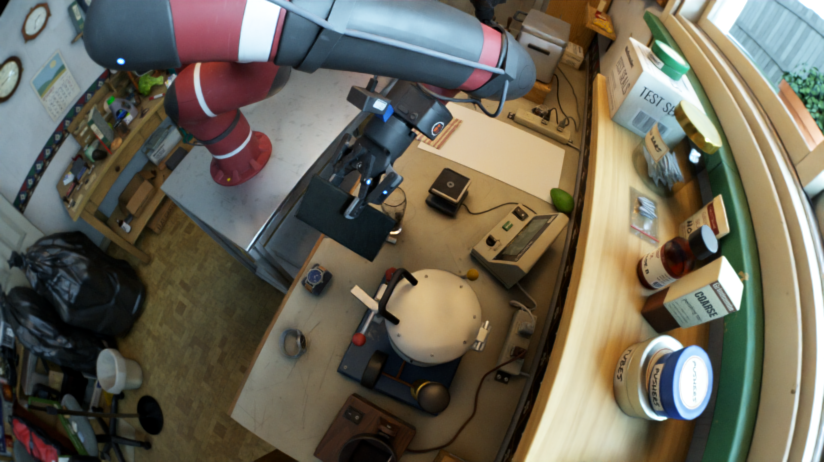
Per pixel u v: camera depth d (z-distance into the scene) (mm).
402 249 735
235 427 1190
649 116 276
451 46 229
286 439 528
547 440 168
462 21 224
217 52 152
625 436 168
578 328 202
